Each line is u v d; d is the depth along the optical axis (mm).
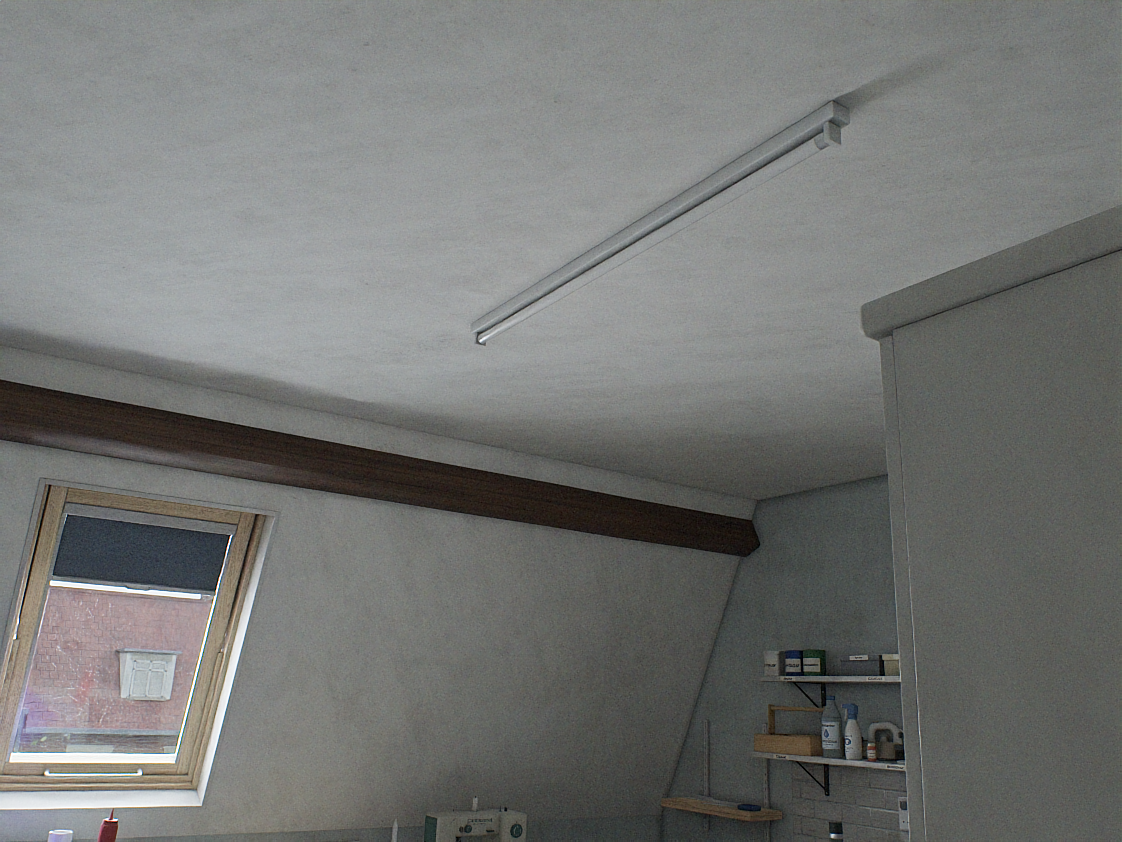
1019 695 791
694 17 1369
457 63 1490
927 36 1386
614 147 1703
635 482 4205
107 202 1963
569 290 2169
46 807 3204
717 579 4592
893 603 3846
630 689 4456
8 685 3178
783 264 2131
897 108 1558
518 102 1584
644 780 4634
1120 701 722
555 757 4311
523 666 4108
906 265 2111
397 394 3174
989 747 804
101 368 3002
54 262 2258
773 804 4159
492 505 3747
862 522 4057
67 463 3010
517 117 1625
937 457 904
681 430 3469
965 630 844
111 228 2077
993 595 828
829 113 1542
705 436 3535
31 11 1400
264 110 1630
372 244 2111
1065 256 823
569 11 1367
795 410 3182
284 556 3449
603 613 4273
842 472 3998
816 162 1724
